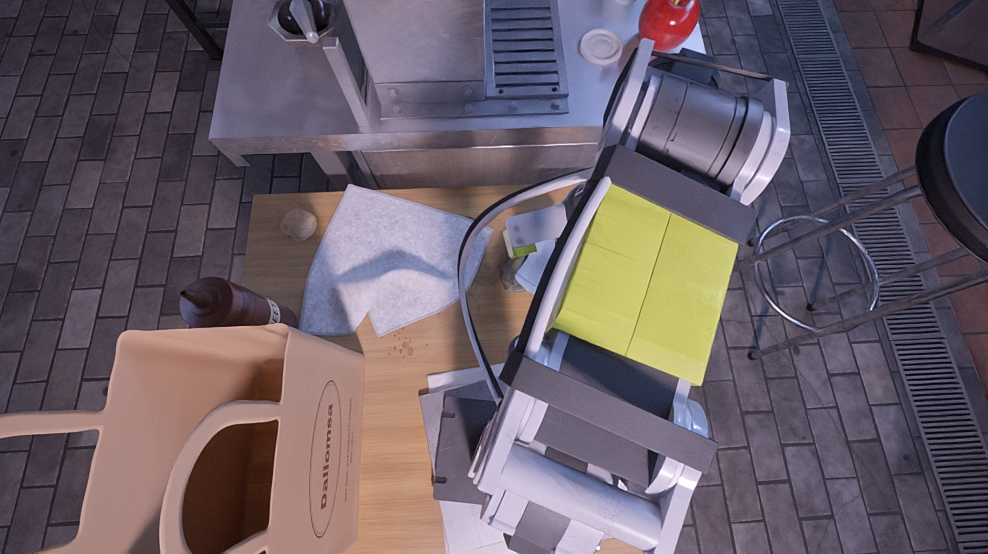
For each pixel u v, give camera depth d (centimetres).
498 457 16.1
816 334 107.6
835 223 88.5
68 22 172.8
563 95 60.6
